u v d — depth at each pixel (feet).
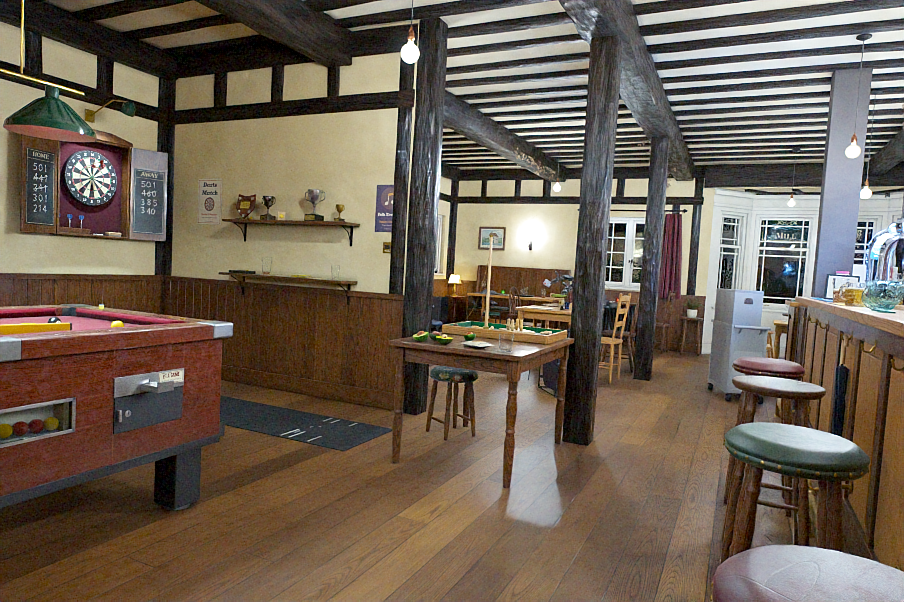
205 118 18.132
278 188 17.065
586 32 12.847
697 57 16.399
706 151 28.218
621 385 21.110
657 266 22.086
